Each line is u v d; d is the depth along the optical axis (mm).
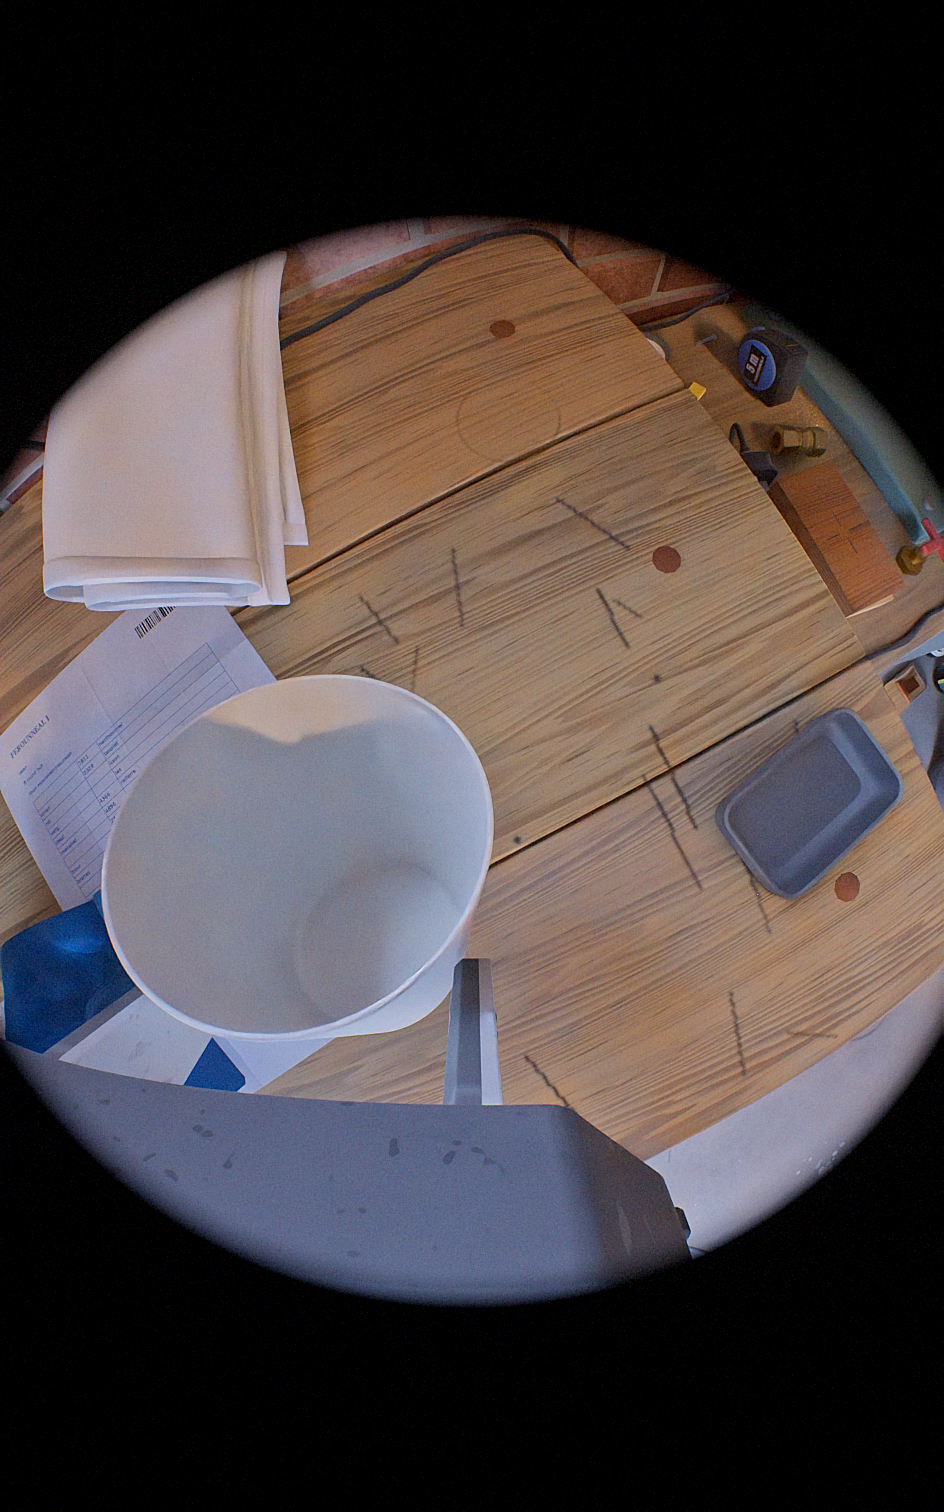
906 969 246
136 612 287
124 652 286
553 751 267
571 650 270
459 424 284
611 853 262
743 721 262
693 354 445
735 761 261
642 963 256
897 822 253
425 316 292
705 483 273
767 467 396
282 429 260
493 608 275
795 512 390
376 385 289
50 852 280
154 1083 52
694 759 265
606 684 268
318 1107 51
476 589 276
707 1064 250
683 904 257
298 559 284
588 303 286
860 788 252
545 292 288
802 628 263
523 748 268
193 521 212
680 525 272
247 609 284
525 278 290
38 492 302
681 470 274
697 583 269
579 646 270
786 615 264
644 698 266
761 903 255
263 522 254
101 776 281
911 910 248
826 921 252
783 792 255
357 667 277
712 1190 1042
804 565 266
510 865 264
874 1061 1039
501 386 284
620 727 266
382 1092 259
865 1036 1047
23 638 293
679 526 272
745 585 267
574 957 259
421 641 276
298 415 291
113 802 280
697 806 260
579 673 269
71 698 286
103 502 187
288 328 298
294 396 293
